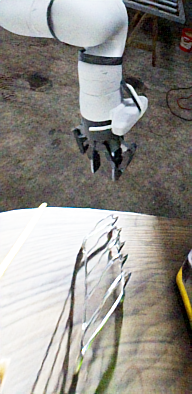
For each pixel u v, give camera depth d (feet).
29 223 2.094
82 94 1.285
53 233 2.088
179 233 2.348
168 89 8.712
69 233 2.107
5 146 5.301
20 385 1.795
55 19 1.106
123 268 2.061
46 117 6.146
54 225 2.120
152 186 5.601
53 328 1.870
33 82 6.921
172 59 10.493
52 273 1.969
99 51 1.278
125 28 1.296
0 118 5.759
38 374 1.811
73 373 1.828
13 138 5.469
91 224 2.182
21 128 5.701
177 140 6.959
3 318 1.871
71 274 1.981
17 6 1.182
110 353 1.878
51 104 6.520
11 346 1.834
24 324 1.866
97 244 2.104
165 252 2.207
